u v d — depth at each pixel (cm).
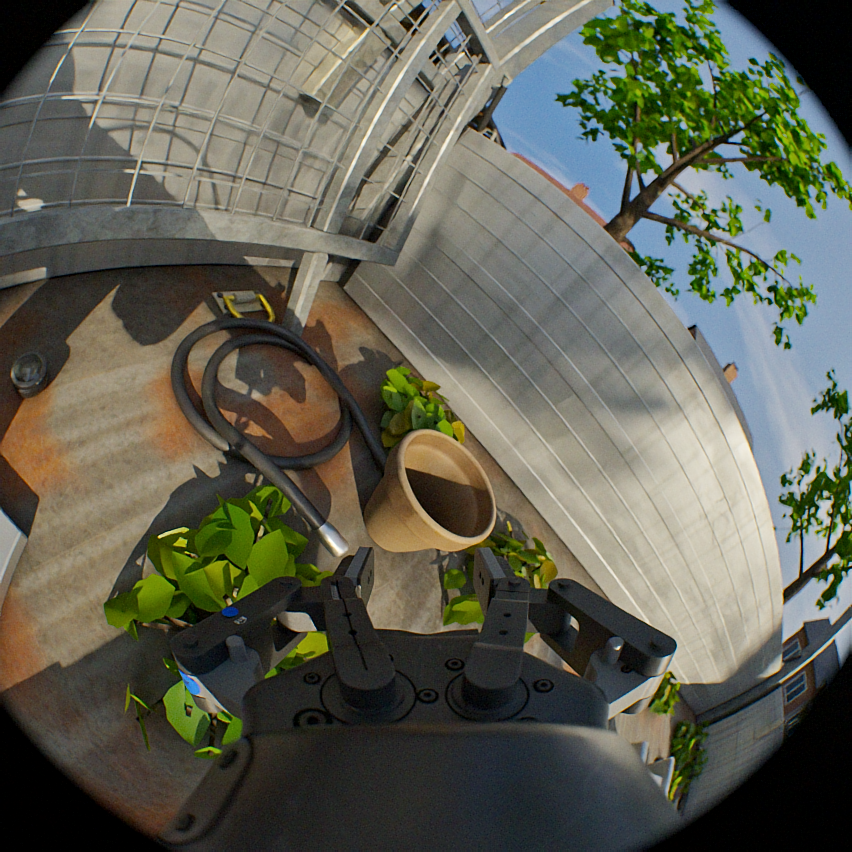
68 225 9.4
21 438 10.4
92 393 17.6
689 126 319.8
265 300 40.0
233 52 13.9
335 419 36.6
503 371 50.1
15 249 6.1
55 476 12.0
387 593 25.7
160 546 15.6
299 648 14.7
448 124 35.1
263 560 16.4
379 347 54.7
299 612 9.2
